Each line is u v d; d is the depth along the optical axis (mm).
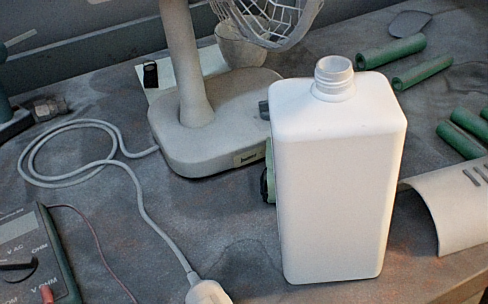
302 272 407
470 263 421
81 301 421
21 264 417
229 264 447
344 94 311
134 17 769
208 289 389
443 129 627
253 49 659
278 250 454
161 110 591
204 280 400
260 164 550
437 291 404
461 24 882
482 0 951
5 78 701
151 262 458
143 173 558
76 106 684
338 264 401
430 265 424
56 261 431
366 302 403
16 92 721
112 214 512
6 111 625
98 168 565
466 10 923
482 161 463
